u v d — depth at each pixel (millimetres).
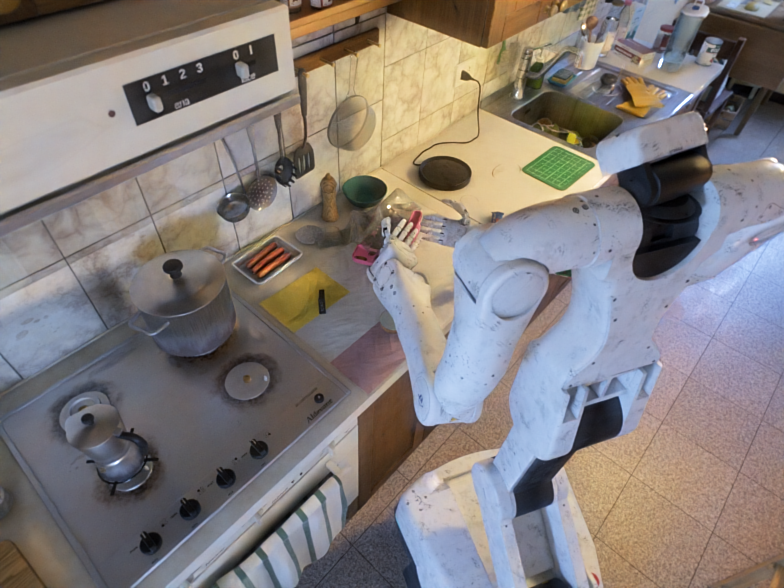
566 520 1287
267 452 1042
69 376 1152
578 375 822
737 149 3623
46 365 1171
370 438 1418
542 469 1139
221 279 1105
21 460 1019
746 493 1950
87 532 937
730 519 1882
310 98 1345
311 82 1319
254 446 1028
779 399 2237
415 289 984
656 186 627
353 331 1275
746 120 3656
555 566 1374
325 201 1507
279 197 1458
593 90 2226
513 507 1237
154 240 1211
